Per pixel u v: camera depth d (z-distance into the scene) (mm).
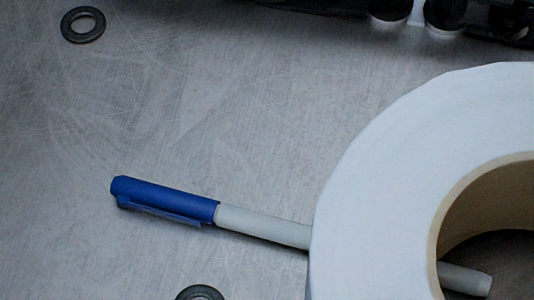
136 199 430
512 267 420
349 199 364
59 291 416
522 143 375
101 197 438
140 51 477
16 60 475
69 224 432
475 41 479
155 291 416
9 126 457
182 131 455
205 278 419
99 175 444
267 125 456
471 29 475
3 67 474
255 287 417
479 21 477
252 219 422
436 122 379
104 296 415
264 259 423
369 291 347
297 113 459
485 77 388
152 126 456
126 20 487
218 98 464
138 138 453
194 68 472
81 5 492
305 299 378
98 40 481
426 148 374
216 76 470
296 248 425
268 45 478
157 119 458
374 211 362
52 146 451
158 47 478
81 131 455
